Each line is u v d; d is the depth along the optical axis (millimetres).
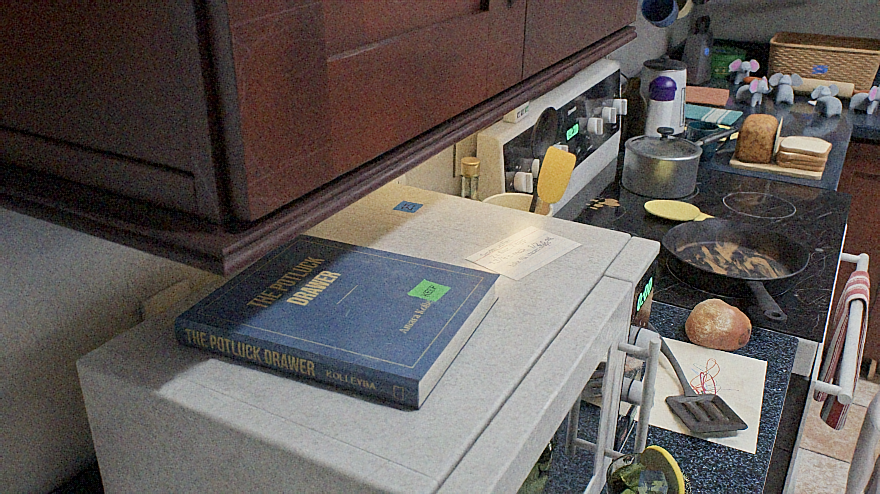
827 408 1817
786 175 1991
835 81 2651
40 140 579
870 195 2493
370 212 999
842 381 1401
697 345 1271
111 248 822
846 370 1428
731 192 1882
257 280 769
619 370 882
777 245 1550
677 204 1775
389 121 637
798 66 2740
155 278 886
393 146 652
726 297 1415
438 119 712
